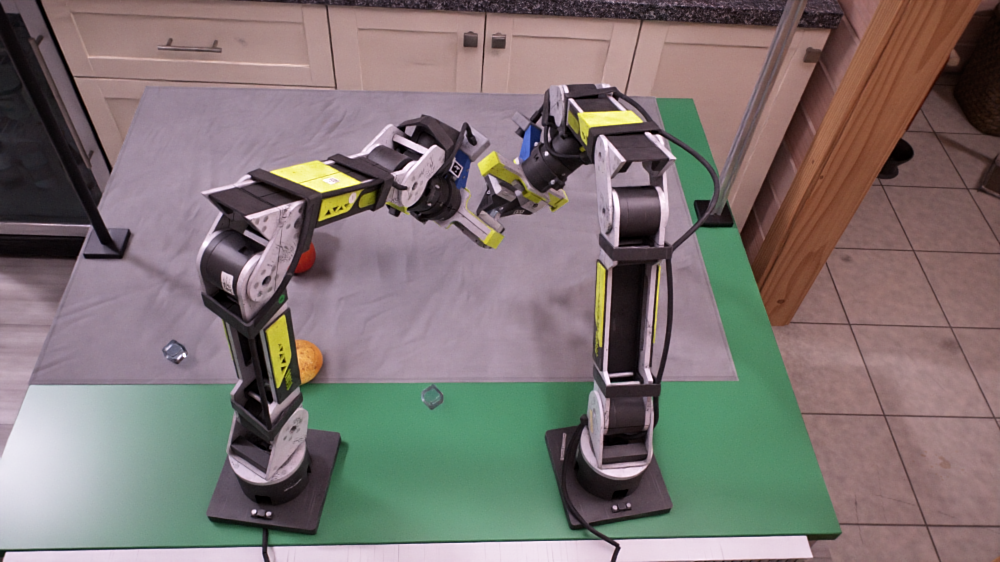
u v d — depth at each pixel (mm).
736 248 1352
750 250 2175
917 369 2147
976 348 2207
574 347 1195
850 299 2299
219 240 728
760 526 1026
